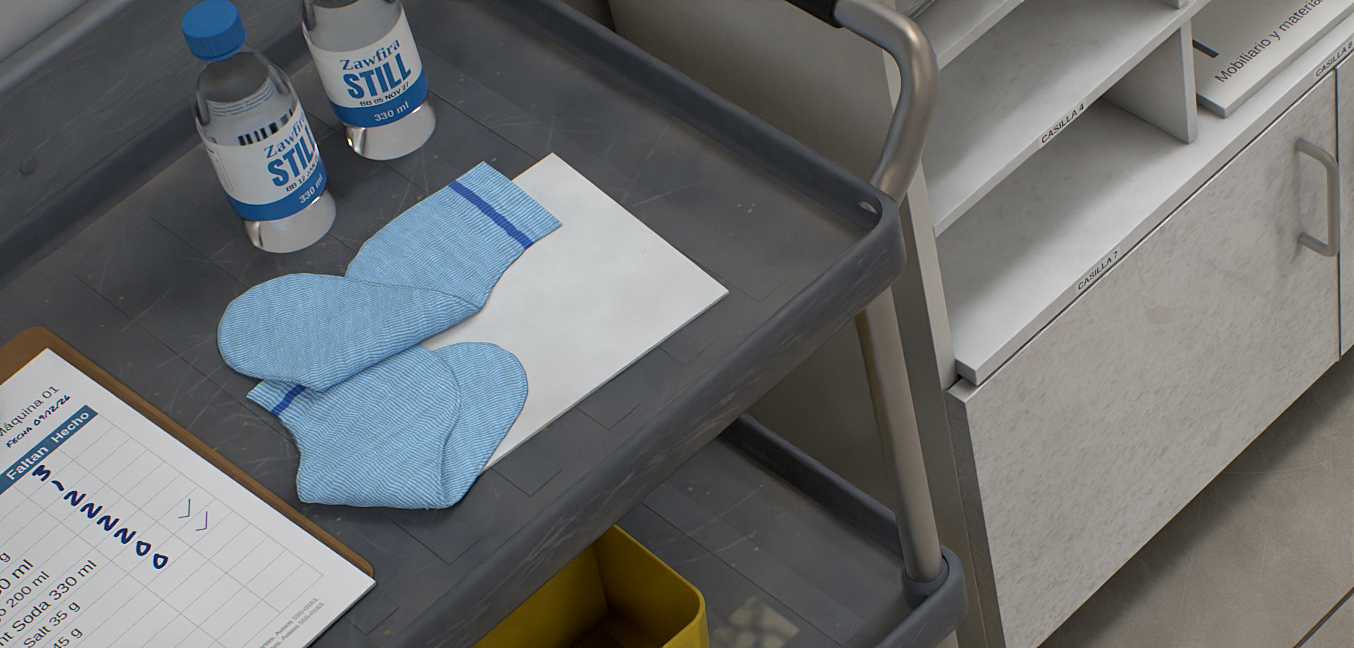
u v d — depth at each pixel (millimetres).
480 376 1650
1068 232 2218
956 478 2243
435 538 1586
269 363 1682
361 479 1600
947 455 2228
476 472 1605
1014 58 2145
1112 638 2528
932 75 1647
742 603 1956
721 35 2054
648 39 2143
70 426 1676
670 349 1649
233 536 1603
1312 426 2644
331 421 1648
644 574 1878
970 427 2177
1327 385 2672
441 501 1584
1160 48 2201
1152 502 2455
